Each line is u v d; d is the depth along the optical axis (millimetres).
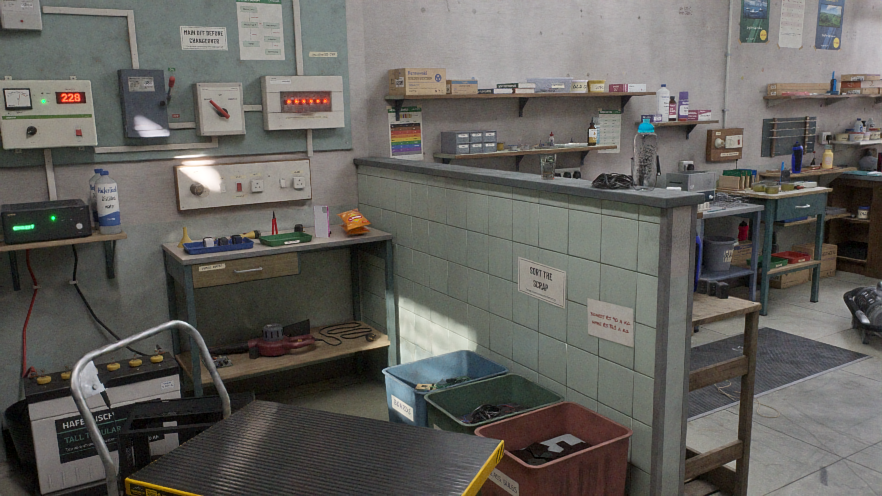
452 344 3103
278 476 1559
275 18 3365
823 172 5417
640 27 4585
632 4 4519
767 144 5424
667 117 4620
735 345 4213
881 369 3802
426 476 1545
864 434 3079
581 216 2305
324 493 1487
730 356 4033
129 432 2380
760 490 2657
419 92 3625
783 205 4669
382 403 3502
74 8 2928
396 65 3746
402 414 2579
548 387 2560
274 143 3456
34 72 2902
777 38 5301
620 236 2167
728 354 4066
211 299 3437
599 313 2283
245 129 3374
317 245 3200
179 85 3194
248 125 3379
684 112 4732
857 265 5832
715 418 3262
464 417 2444
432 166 3120
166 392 2795
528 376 2655
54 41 2921
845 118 5907
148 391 2755
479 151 3925
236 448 1690
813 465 2829
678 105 4753
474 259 2873
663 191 2114
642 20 4584
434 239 3128
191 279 2945
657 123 4528
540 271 2515
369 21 3631
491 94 3817
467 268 2926
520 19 4101
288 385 3713
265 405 1932
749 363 2383
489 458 1620
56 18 2912
